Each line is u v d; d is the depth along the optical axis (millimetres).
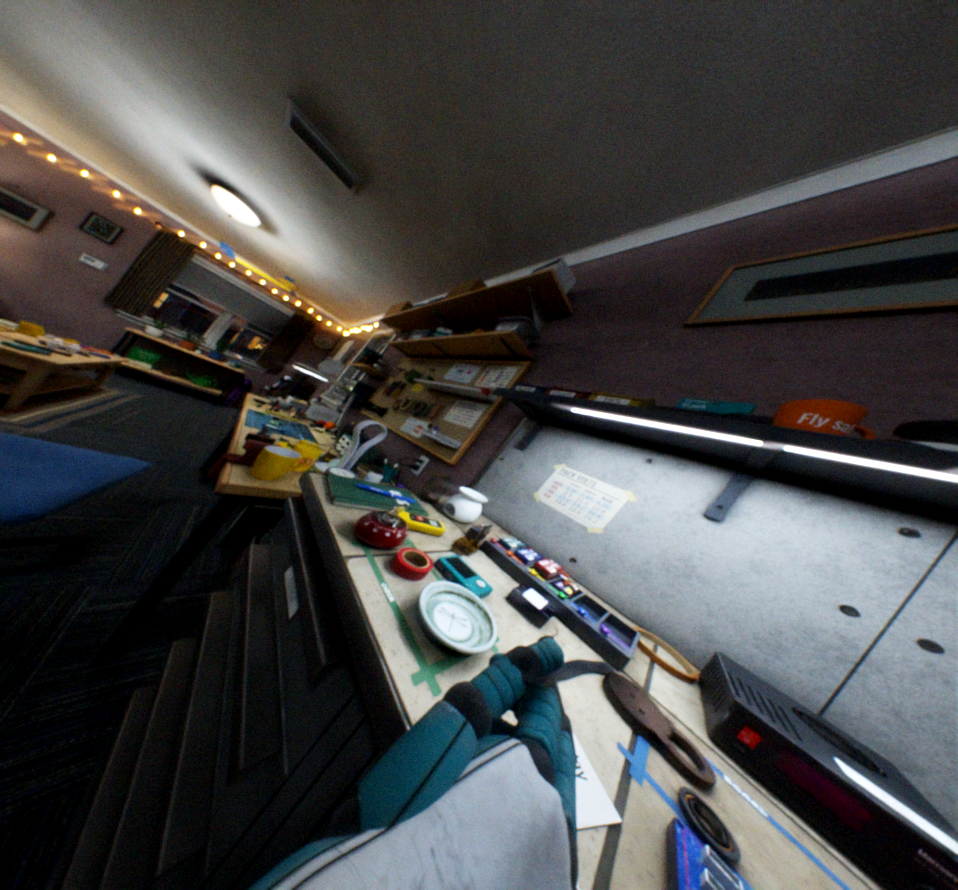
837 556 381
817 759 228
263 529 1209
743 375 569
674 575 476
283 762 232
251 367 3638
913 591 334
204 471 1576
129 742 413
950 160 532
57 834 422
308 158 1269
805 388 497
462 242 1374
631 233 966
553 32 611
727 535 460
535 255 1255
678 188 788
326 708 232
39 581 740
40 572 763
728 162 693
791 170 660
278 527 519
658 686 318
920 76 485
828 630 357
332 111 1003
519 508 735
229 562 1081
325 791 196
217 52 973
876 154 583
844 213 603
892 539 361
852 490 404
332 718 224
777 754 239
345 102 952
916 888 185
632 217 918
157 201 2560
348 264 2146
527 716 105
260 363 3616
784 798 228
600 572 547
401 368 1758
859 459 287
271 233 2193
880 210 563
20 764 466
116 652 635
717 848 166
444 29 678
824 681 341
